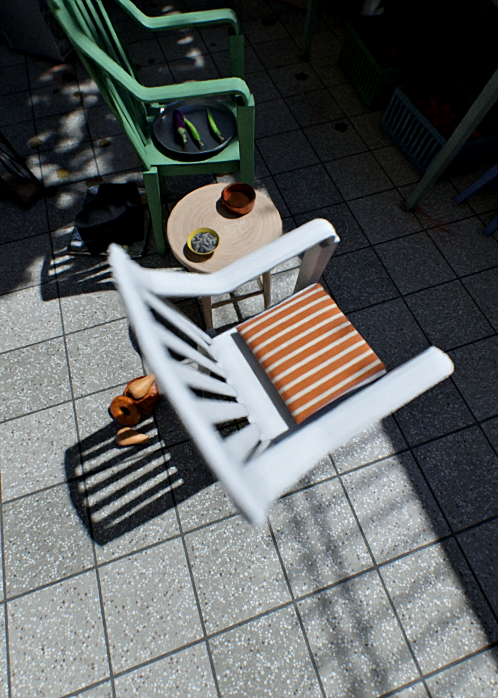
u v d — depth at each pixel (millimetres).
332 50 1885
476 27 1501
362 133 1617
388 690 830
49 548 952
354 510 986
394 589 911
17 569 933
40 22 1669
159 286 427
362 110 1683
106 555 944
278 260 565
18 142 1607
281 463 364
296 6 2043
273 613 891
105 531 968
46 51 1813
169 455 1048
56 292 1280
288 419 676
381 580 920
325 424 462
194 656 857
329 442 452
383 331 1210
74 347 1191
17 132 1634
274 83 1775
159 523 975
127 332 1213
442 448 1052
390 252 1345
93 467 1035
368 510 985
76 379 1145
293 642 867
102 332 1214
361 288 1280
